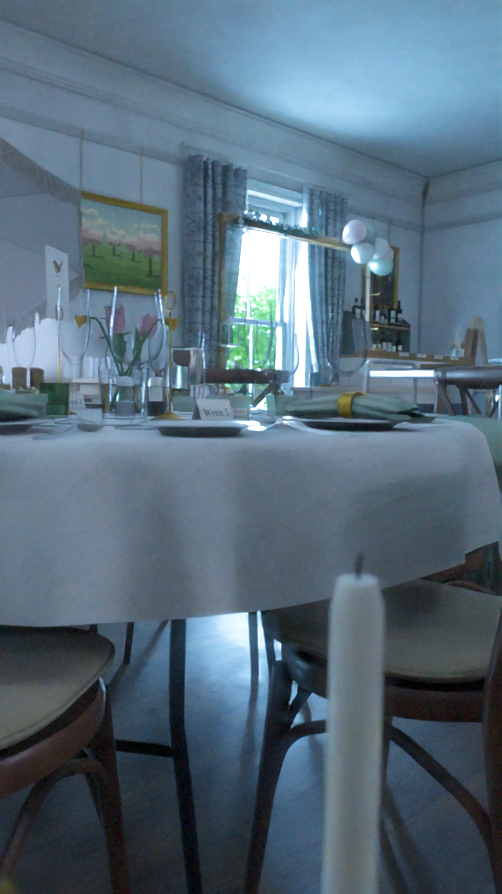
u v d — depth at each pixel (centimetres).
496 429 161.6
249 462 78.7
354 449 85.2
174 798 136.9
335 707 26.3
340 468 83.1
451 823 130.0
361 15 433.8
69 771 78.6
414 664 84.5
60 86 491.9
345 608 25.8
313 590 80.8
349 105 571.0
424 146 664.6
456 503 97.5
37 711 71.0
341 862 26.4
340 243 625.6
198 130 573.7
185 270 565.5
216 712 173.4
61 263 146.0
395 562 91.4
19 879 113.9
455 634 93.1
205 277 573.0
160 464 75.4
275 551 80.9
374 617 25.7
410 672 83.5
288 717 102.2
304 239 595.5
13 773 67.3
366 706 25.8
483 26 445.0
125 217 532.7
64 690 75.9
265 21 442.2
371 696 25.9
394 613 101.7
